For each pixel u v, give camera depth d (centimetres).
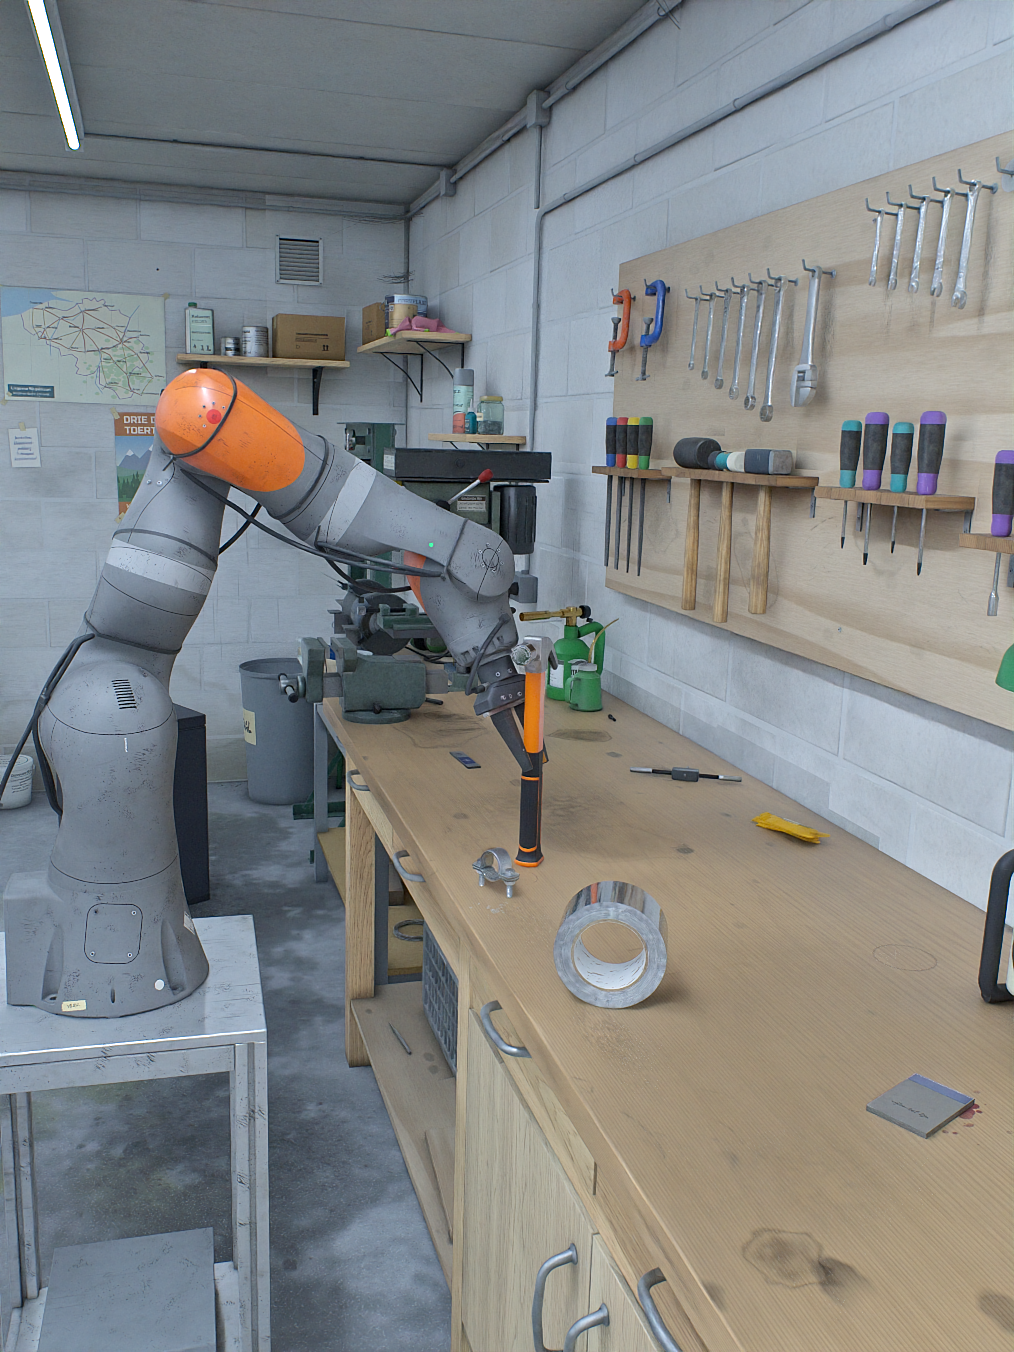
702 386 226.6
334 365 471.1
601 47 282.4
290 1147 254.5
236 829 454.9
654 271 246.4
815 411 188.5
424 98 334.9
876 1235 92.7
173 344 475.4
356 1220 231.6
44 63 297.8
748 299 208.4
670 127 246.8
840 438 181.9
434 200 447.8
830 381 184.1
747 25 214.4
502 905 155.6
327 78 318.4
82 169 441.3
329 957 346.7
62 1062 146.6
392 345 432.6
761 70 209.9
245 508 495.8
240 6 265.9
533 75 310.6
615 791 207.2
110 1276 178.5
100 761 147.9
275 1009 314.8
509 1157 153.0
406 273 491.5
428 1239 226.7
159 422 149.9
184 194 465.8
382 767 217.9
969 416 153.2
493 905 155.5
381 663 250.9
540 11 263.7
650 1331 110.4
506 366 364.2
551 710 267.1
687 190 239.9
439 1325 204.9
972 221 146.8
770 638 204.4
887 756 179.5
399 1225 230.5
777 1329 82.5
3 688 482.8
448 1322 205.7
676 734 248.5
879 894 163.1
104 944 154.4
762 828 189.6
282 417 152.6
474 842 179.3
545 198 324.5
